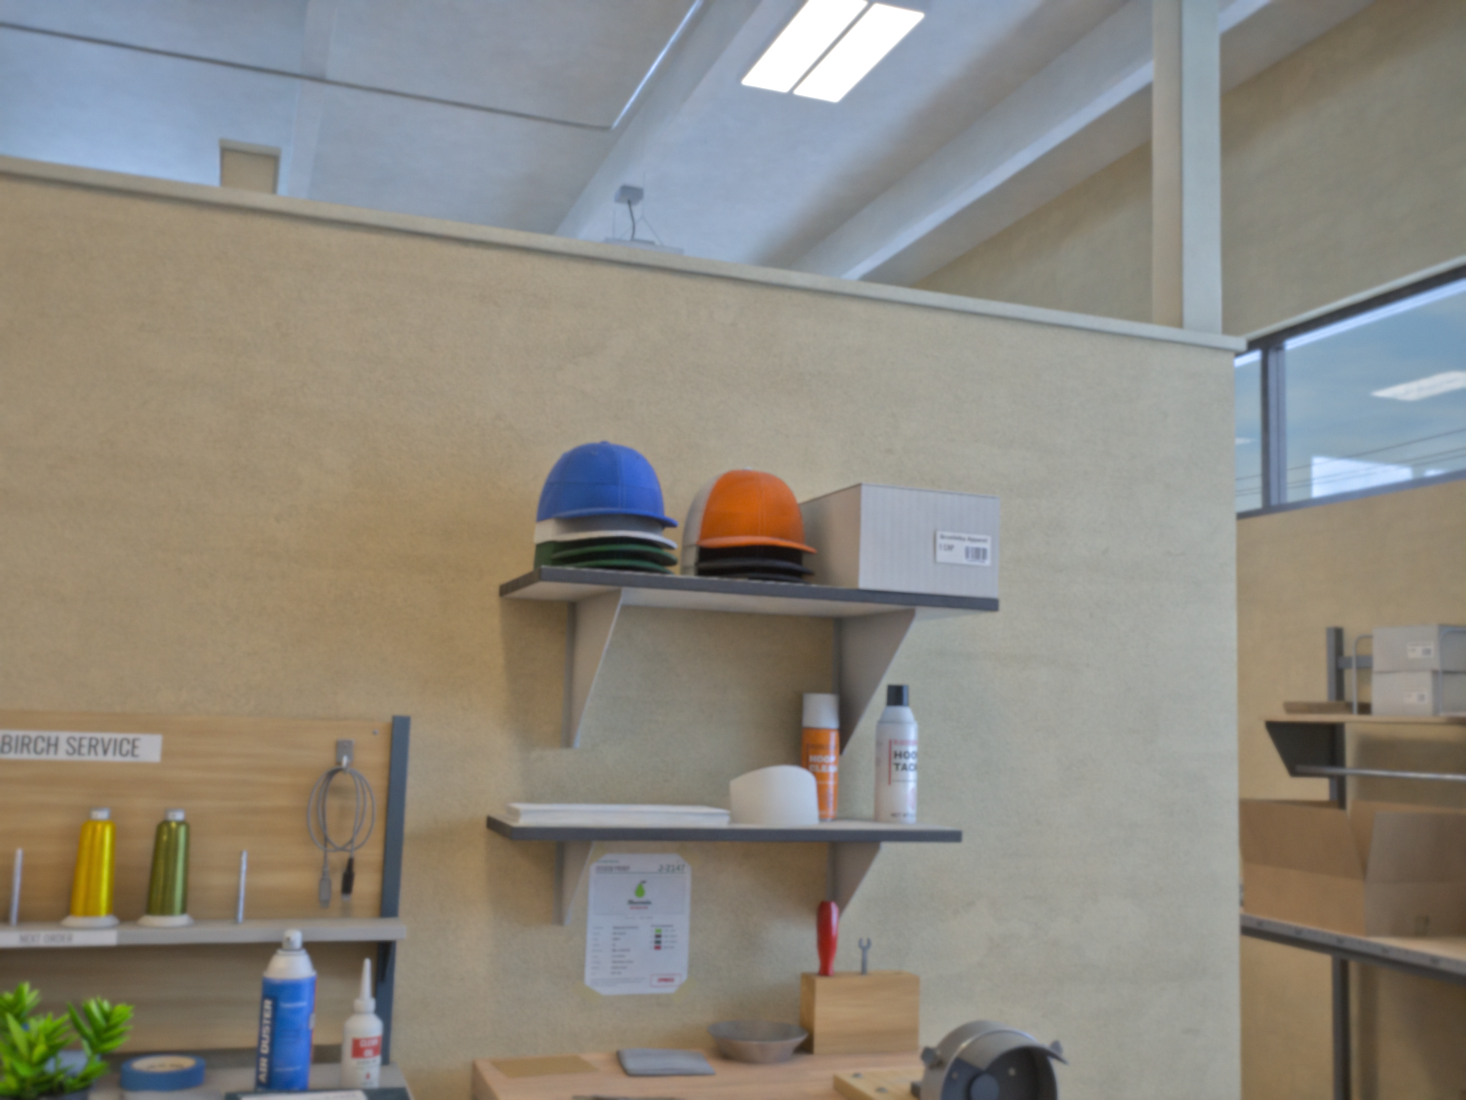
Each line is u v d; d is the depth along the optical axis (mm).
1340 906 3673
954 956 2306
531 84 5688
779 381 2307
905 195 6480
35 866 1840
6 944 1738
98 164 6703
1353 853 3616
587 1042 2094
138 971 1867
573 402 2187
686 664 2205
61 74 5748
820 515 2128
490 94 5793
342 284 2088
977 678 2372
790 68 4052
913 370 2392
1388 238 4687
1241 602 5241
